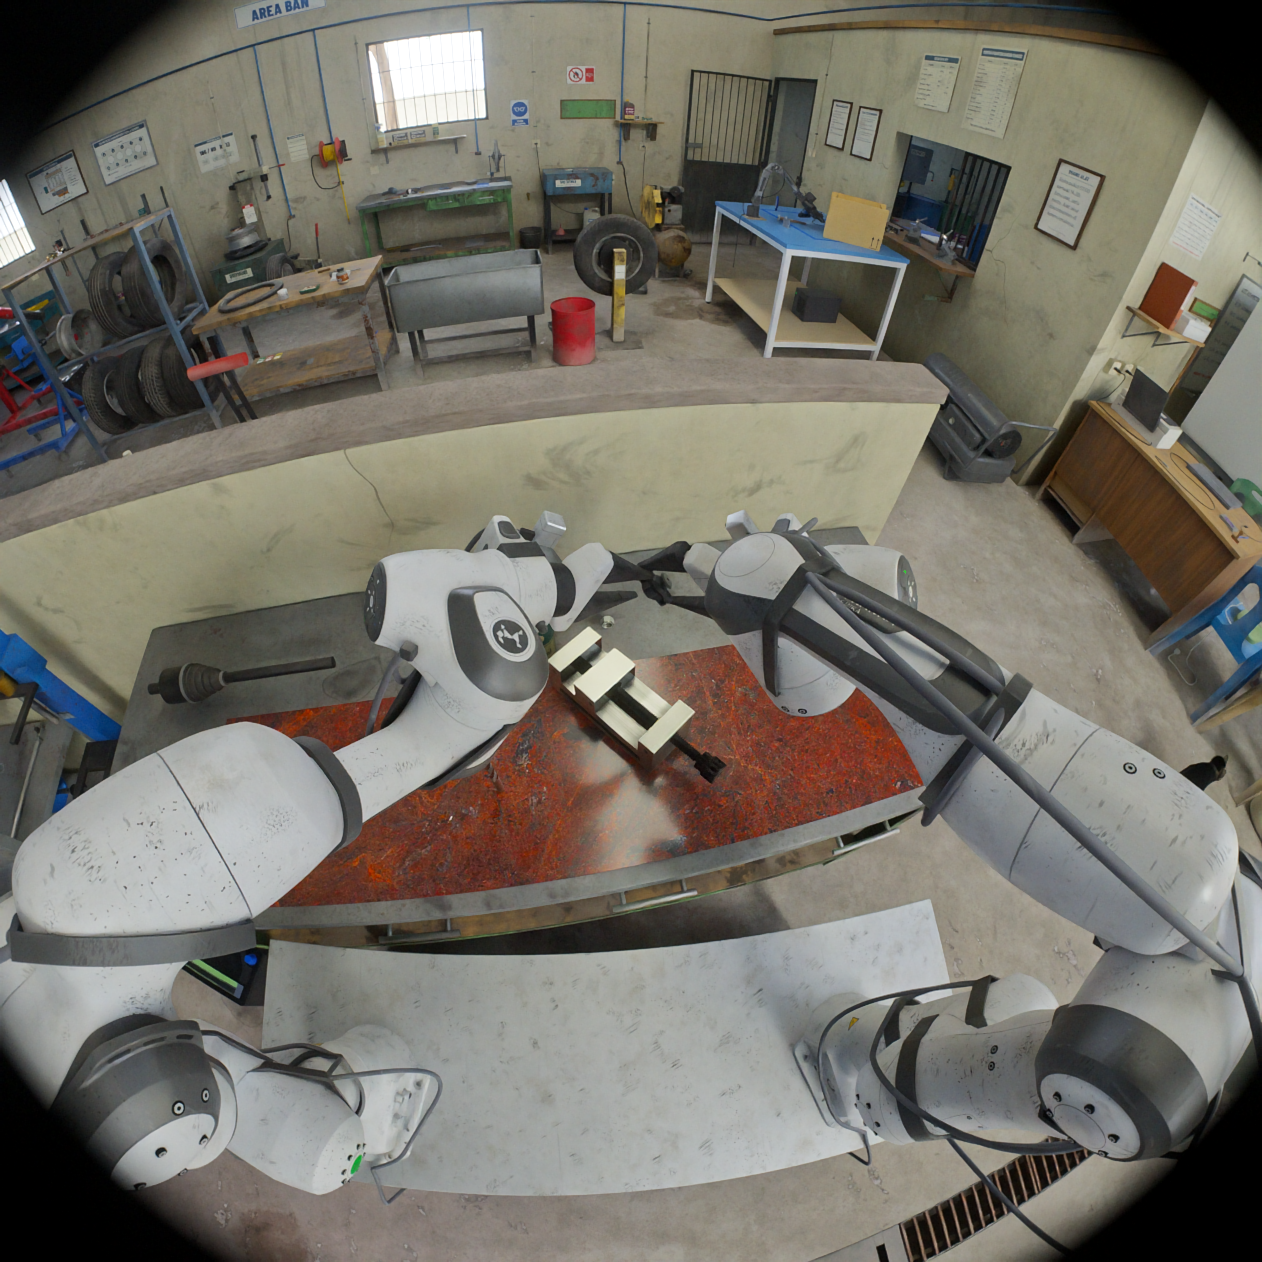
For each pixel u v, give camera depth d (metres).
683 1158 0.550
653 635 1.059
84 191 3.040
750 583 0.392
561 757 0.893
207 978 1.061
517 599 0.489
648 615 1.088
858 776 0.886
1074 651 2.123
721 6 3.459
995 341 2.777
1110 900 0.184
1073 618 2.250
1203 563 1.775
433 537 1.038
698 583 0.620
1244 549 1.595
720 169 4.883
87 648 0.989
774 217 3.295
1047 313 2.325
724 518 1.182
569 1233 0.876
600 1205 0.934
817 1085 0.609
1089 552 2.576
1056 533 2.651
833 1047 0.585
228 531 0.880
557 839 0.806
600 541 1.158
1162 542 1.997
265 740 0.258
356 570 1.054
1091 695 1.972
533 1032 0.663
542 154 4.553
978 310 2.835
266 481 0.825
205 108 3.039
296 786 0.253
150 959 0.158
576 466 0.983
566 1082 0.619
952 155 4.941
